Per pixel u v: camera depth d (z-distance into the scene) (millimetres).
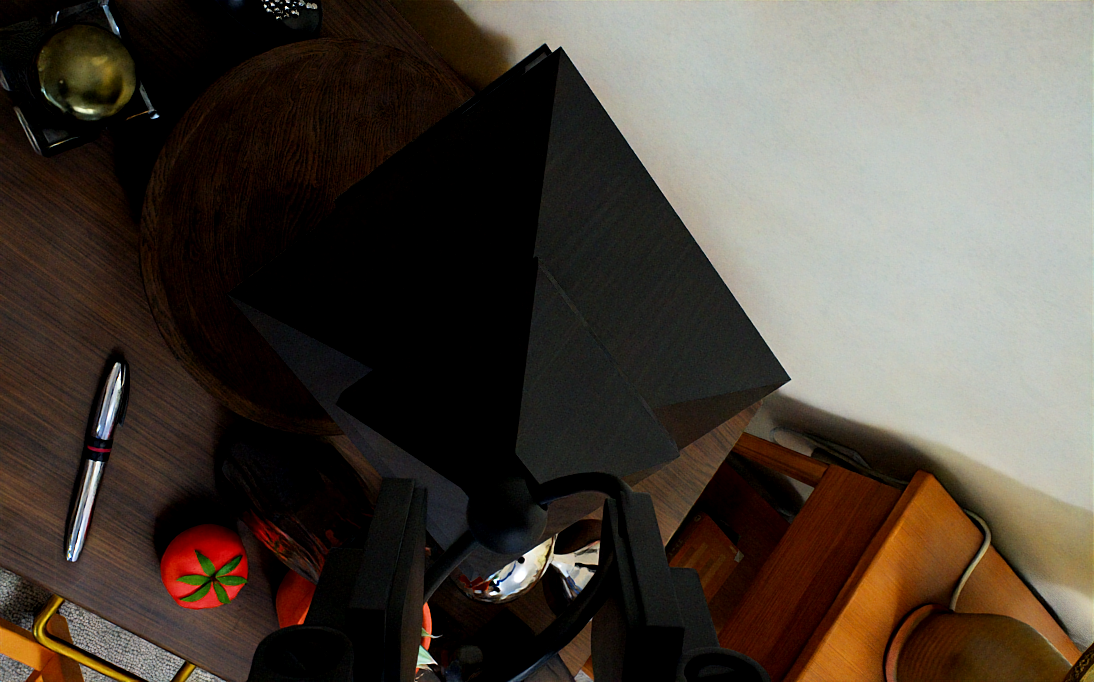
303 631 126
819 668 1004
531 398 201
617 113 826
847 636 1017
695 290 277
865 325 877
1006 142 548
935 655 992
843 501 1110
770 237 845
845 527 1088
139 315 645
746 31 613
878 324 858
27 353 616
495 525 181
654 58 711
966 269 689
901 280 763
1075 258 599
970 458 992
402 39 698
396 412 214
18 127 590
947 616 1034
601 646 157
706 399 270
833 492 1126
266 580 726
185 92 633
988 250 652
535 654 140
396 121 669
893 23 524
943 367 849
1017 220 604
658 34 680
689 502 924
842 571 1058
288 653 122
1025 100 511
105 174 618
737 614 1111
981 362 796
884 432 1088
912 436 1043
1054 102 499
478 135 268
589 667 1203
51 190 605
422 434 208
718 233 908
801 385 1130
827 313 907
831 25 557
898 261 740
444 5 859
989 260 661
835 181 699
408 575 137
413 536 147
